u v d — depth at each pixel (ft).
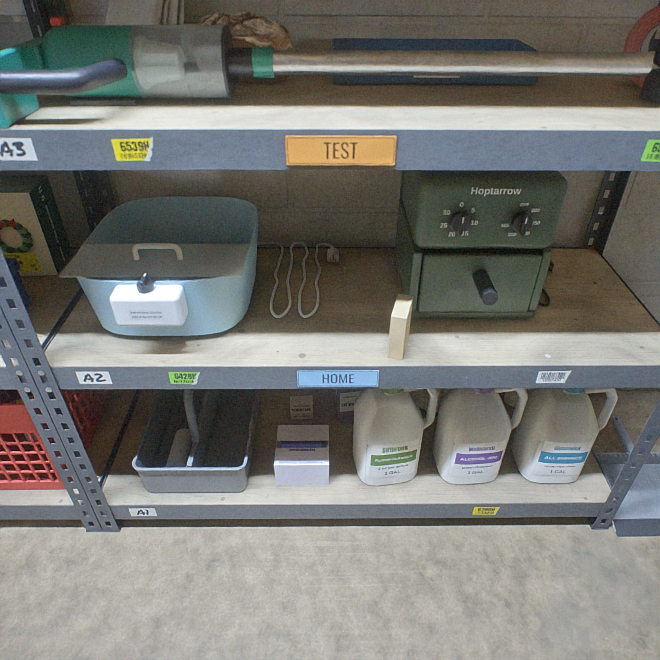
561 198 3.012
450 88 2.967
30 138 2.335
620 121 2.472
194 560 3.982
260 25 2.804
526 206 3.033
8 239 3.790
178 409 4.763
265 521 4.249
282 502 4.010
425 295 3.376
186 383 3.228
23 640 3.521
